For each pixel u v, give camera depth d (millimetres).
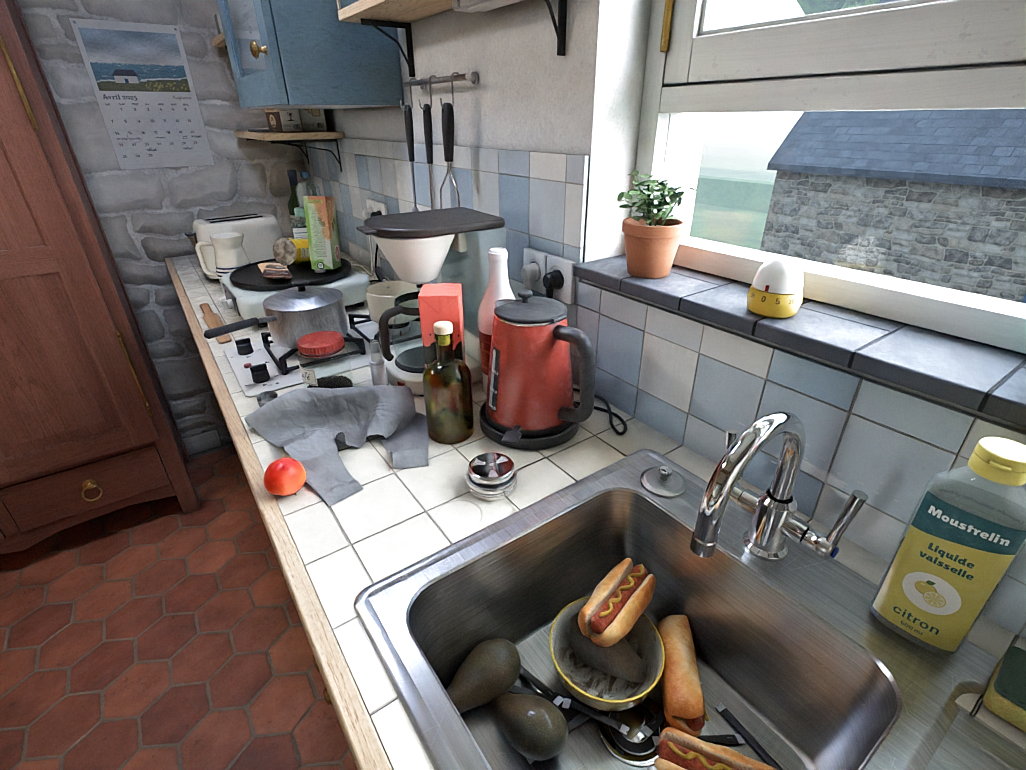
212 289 1643
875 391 580
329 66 1196
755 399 710
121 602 1652
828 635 546
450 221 906
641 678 650
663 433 874
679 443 850
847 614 554
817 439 652
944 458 543
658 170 897
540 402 812
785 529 597
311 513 706
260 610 1620
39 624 1582
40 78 1568
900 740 442
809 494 683
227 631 1555
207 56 1883
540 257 1003
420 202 1387
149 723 1320
